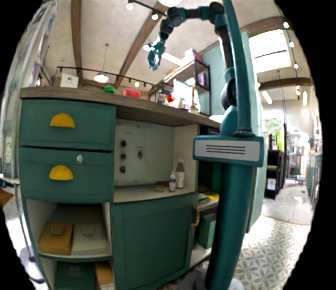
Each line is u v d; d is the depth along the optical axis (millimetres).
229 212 500
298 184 2597
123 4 1876
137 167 754
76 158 427
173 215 666
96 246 514
